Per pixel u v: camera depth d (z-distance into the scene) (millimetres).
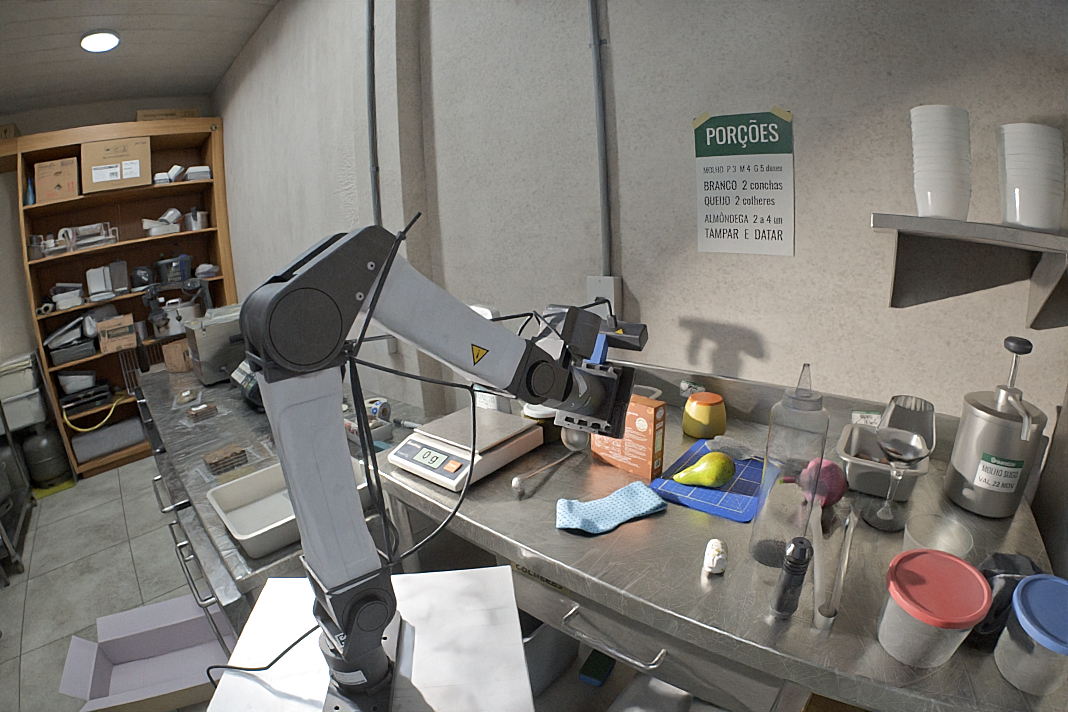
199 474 1157
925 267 666
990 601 293
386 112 1365
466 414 944
